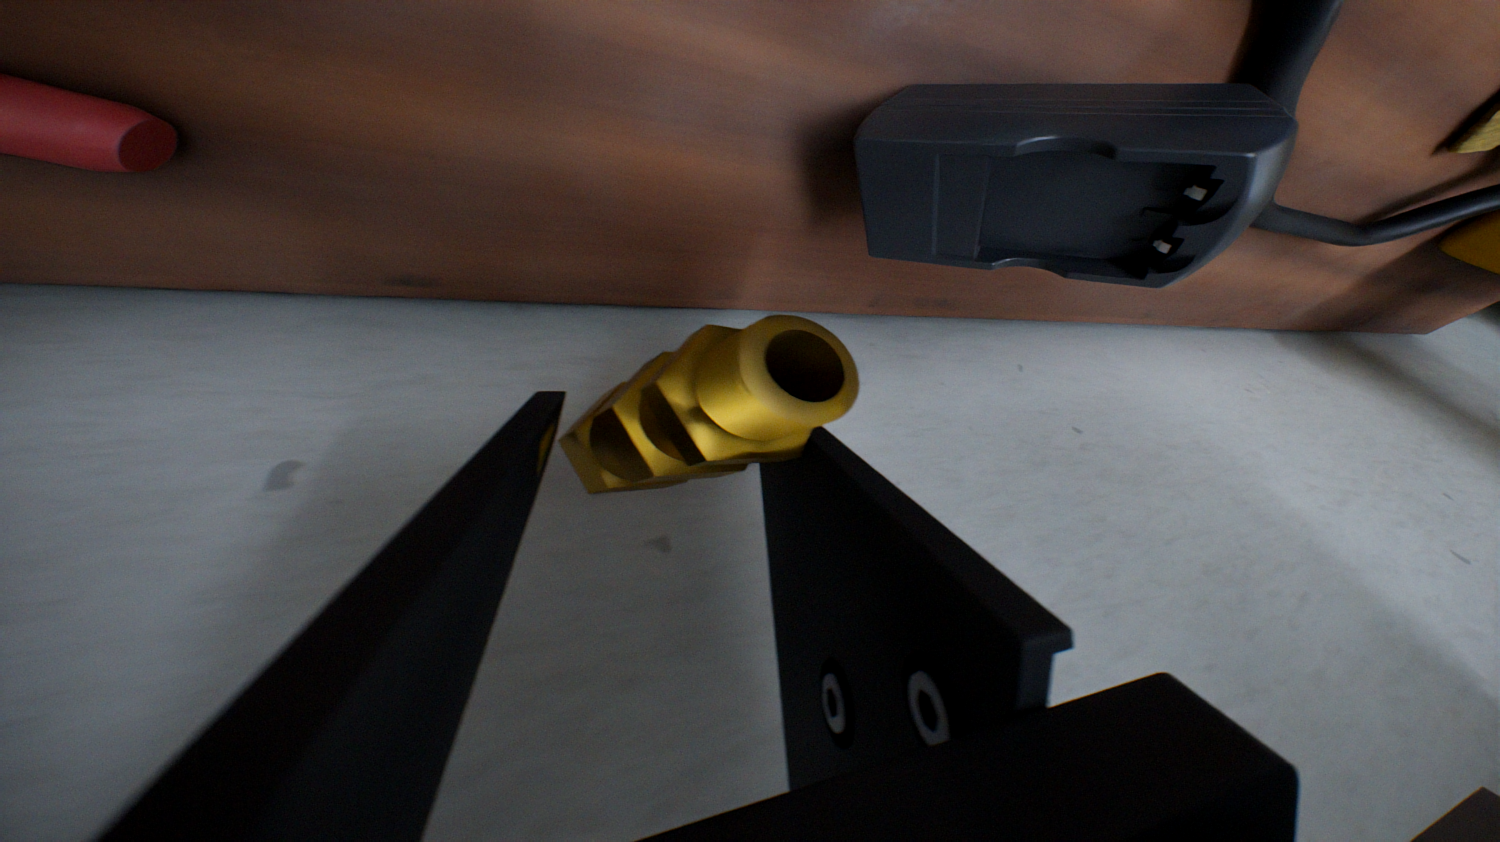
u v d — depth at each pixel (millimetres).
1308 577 156
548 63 103
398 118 104
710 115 120
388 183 115
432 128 108
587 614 94
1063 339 254
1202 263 98
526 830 70
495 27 95
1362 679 129
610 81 108
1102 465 175
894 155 98
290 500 97
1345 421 263
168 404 106
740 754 83
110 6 81
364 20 90
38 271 113
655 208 139
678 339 170
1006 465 162
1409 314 396
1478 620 161
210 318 127
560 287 155
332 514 97
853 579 50
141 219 109
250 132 100
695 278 166
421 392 125
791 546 68
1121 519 155
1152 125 85
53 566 80
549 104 109
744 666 94
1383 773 110
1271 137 77
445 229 128
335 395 118
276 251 122
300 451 105
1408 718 123
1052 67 132
